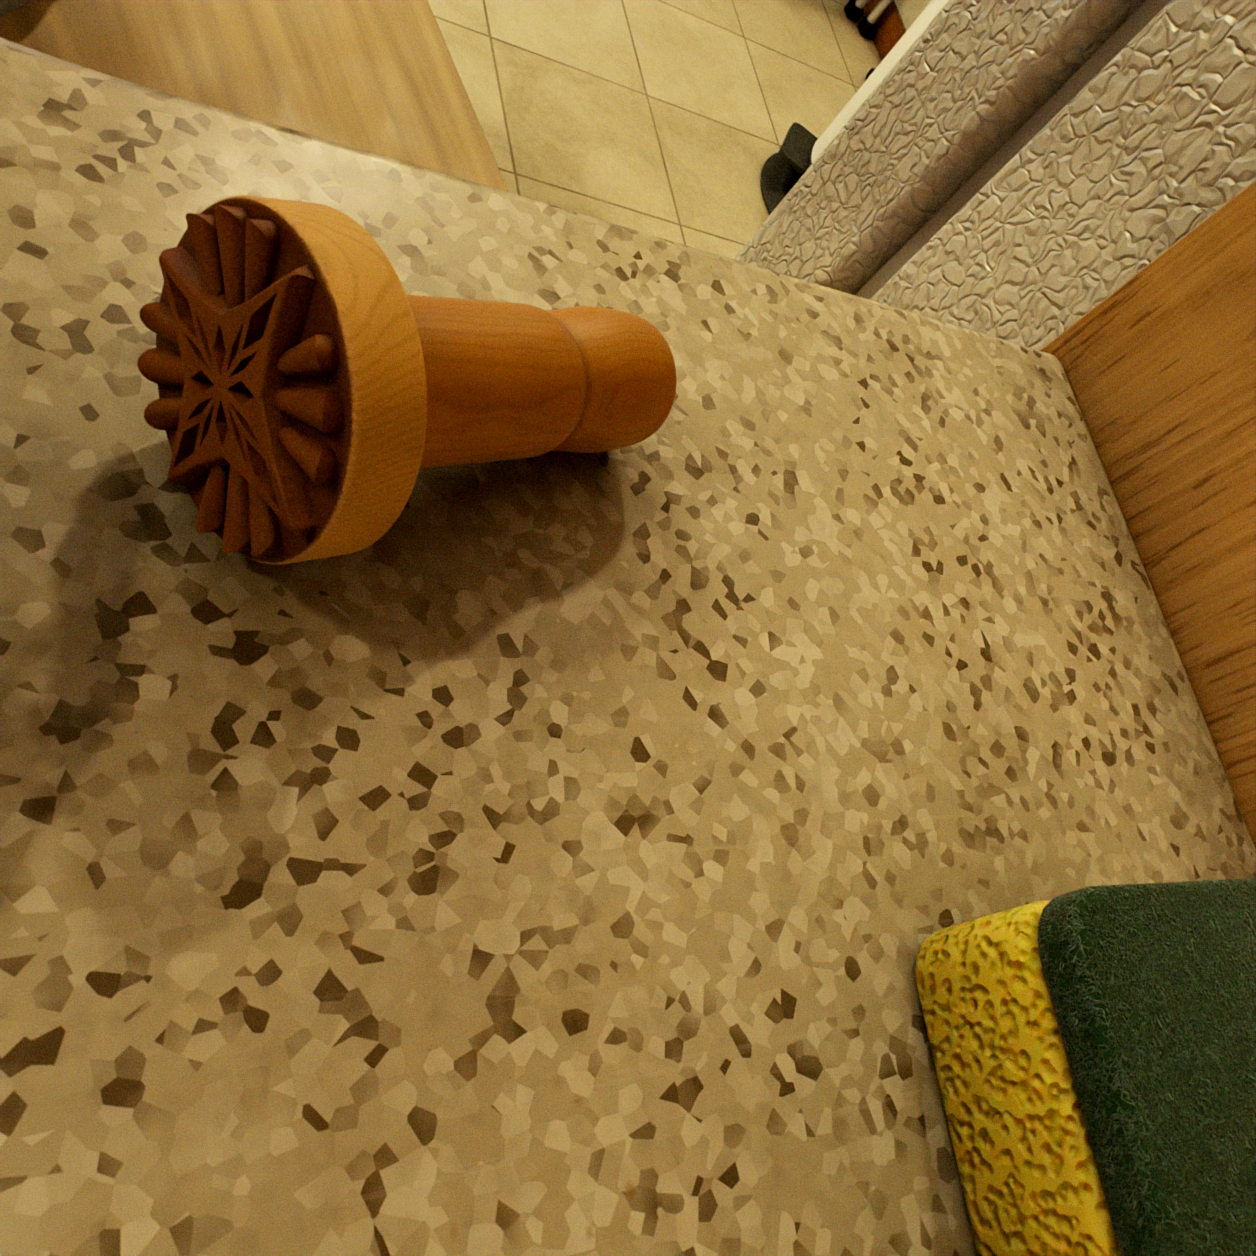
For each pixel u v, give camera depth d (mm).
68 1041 102
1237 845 218
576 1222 119
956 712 190
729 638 169
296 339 109
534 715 144
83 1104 100
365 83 466
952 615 201
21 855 106
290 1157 107
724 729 160
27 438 125
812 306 221
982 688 197
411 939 123
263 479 115
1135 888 144
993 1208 140
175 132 155
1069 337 270
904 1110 148
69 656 117
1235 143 273
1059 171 319
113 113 151
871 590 192
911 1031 155
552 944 132
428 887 127
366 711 132
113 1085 102
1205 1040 138
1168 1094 130
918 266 367
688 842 148
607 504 168
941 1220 144
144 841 113
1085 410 265
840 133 410
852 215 400
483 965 126
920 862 170
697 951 142
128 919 109
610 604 159
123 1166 100
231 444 116
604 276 191
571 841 139
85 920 107
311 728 127
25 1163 97
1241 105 273
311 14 468
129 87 154
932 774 180
